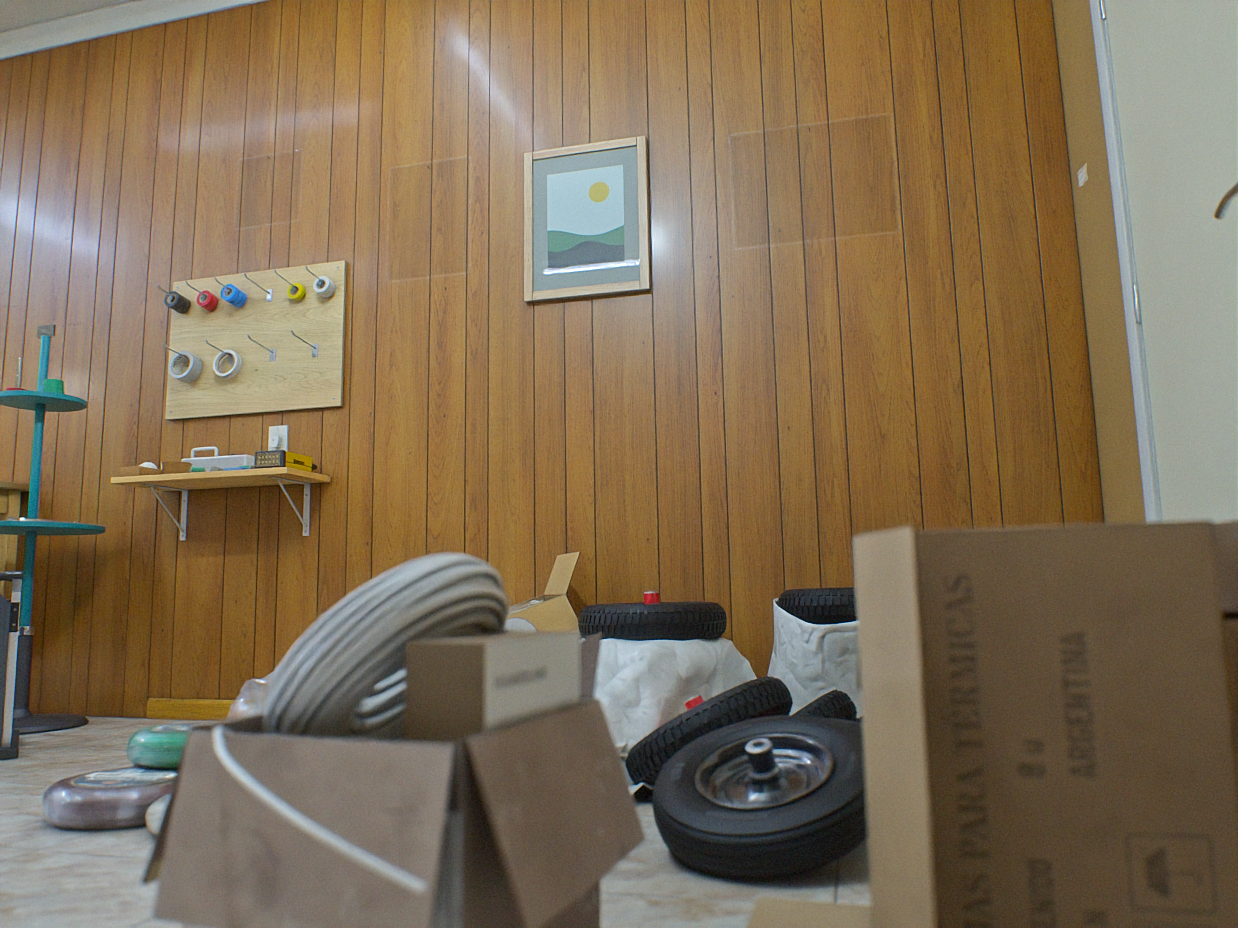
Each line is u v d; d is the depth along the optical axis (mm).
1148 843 825
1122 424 2236
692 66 2921
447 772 754
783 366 2716
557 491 2840
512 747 827
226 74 3393
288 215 3233
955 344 2600
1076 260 2548
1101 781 842
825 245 2733
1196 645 835
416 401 3004
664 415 2787
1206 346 1692
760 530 2667
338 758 795
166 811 871
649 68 2958
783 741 1498
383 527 2973
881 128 2739
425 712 833
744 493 2693
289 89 3309
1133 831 829
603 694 1981
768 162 2813
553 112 3023
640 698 1984
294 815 709
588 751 965
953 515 2539
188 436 3213
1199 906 806
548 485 2850
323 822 777
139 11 3497
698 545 2707
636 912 1153
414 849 739
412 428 2995
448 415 2968
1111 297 2266
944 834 874
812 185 2768
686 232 2849
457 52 3149
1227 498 1634
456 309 3014
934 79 2718
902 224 2687
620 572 2755
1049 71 2636
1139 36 1944
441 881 754
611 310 2876
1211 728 823
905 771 791
